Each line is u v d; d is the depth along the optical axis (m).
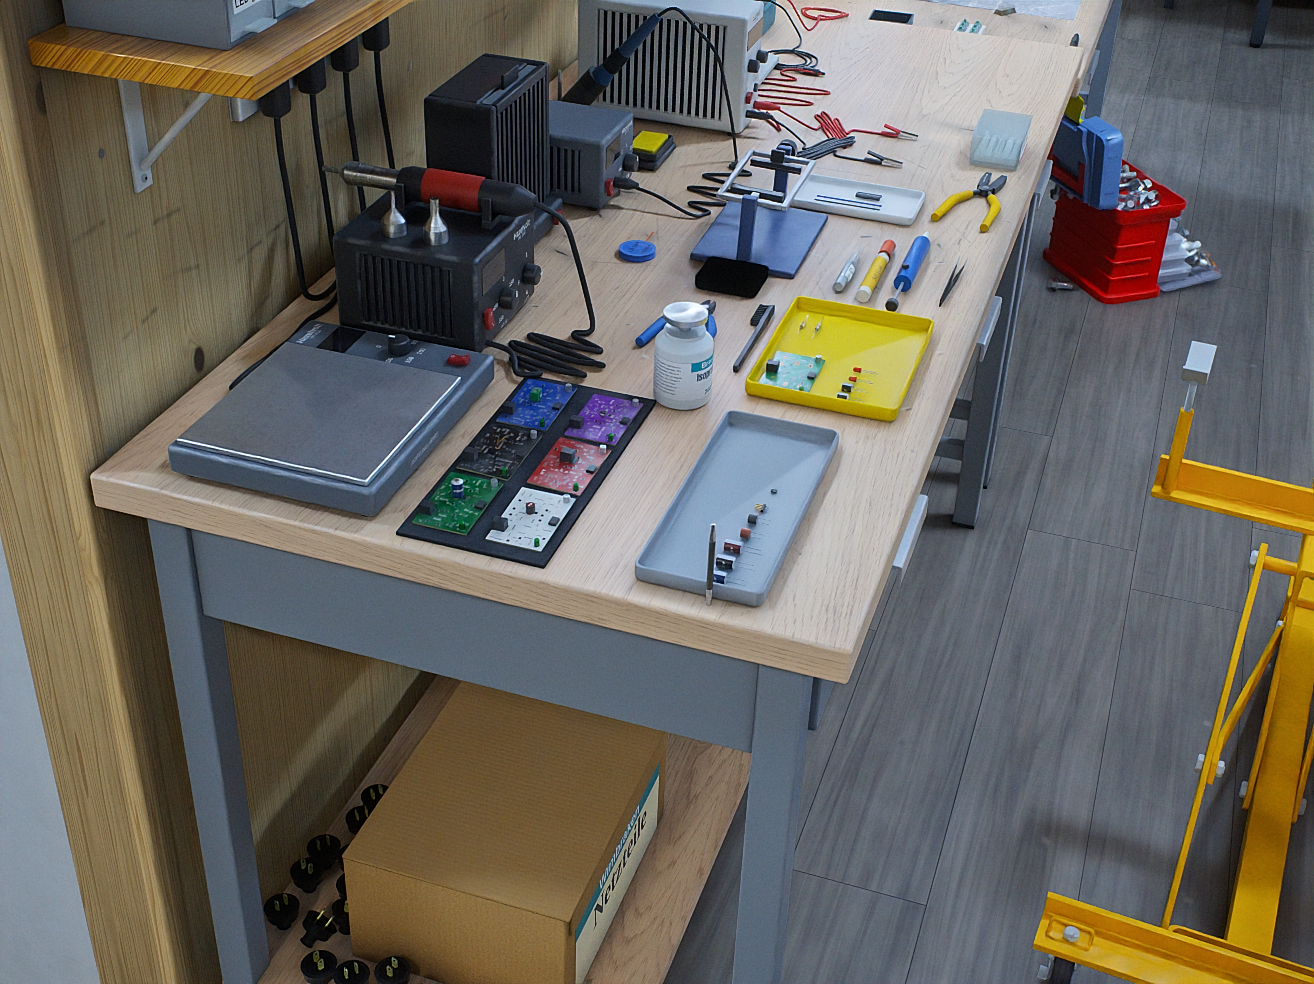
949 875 2.262
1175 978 1.997
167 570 1.542
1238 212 4.175
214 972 1.927
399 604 1.478
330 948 1.898
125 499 1.469
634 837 1.963
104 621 1.562
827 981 2.104
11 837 1.812
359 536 1.403
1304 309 3.732
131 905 1.787
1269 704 2.337
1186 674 2.638
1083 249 3.781
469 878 1.780
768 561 1.384
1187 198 4.240
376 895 1.819
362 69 1.825
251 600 1.538
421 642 1.494
